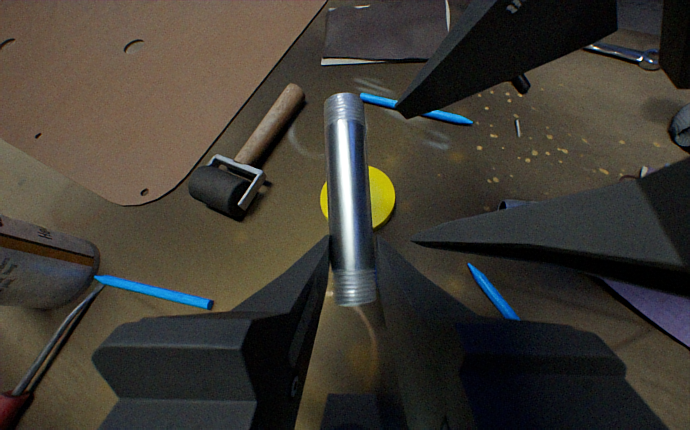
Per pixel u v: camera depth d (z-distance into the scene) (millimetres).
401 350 87
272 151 287
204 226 260
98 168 302
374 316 210
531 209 63
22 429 208
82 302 236
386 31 327
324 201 240
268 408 62
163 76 353
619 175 231
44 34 432
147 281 245
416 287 83
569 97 269
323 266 107
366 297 116
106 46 397
